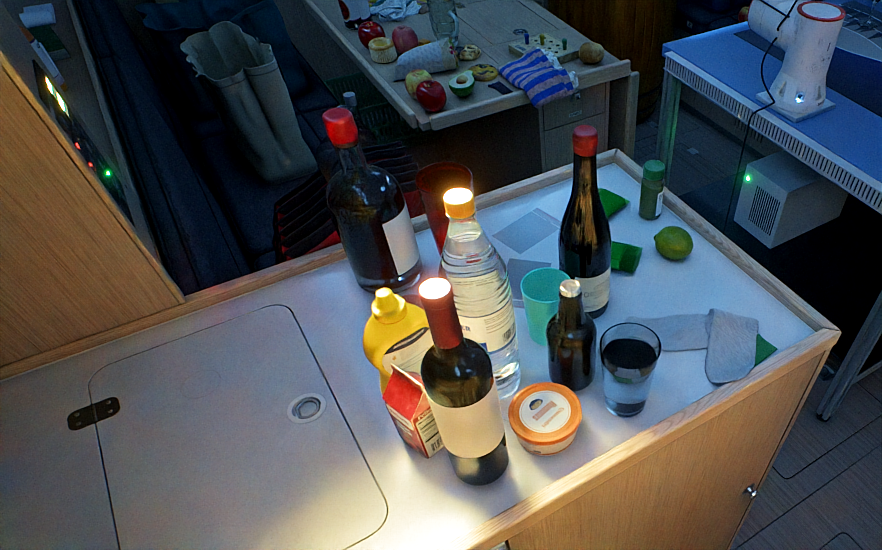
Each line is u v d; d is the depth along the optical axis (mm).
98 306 838
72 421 791
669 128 1972
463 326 712
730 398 834
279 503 730
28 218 725
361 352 884
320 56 2736
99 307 840
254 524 712
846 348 1833
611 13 2568
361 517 722
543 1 3292
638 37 2663
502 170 2341
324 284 971
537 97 1721
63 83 1377
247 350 879
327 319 923
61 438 776
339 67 2812
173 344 881
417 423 713
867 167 1405
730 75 1676
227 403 819
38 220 732
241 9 2099
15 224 722
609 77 1870
